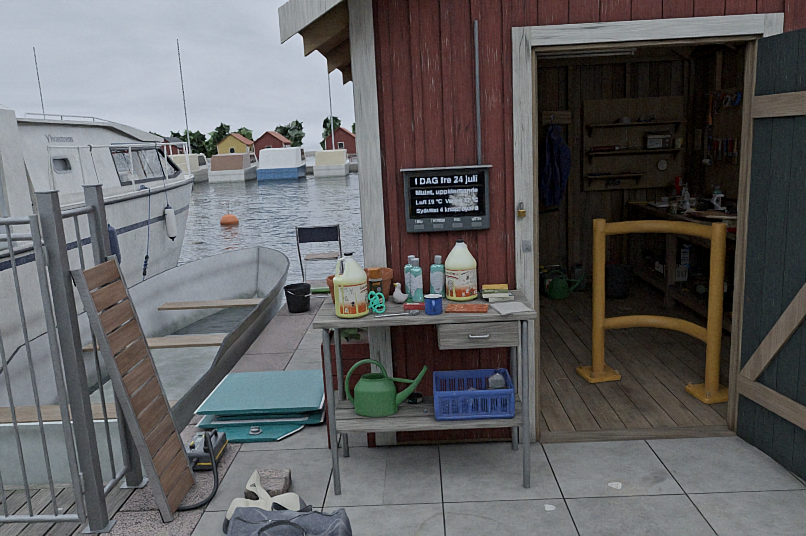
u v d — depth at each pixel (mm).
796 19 3036
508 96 3111
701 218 5295
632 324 4273
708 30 3023
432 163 3192
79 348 2711
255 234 15680
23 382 4959
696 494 2890
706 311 5079
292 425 3758
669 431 3487
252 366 4877
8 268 6099
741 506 2782
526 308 2881
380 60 3101
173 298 7714
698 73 6408
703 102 6322
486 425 2979
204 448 3295
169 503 2894
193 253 13251
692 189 6668
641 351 4779
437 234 3261
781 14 3005
